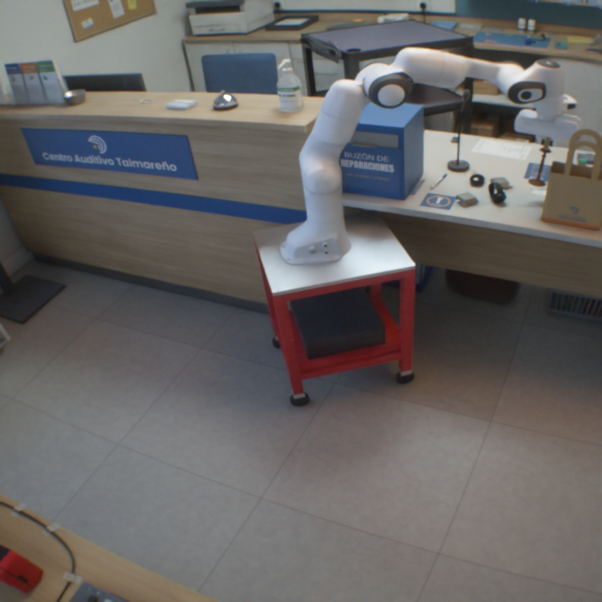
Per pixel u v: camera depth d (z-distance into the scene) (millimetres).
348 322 2079
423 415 2086
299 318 2122
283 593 1587
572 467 1819
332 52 2587
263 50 3618
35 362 2517
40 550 929
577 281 2178
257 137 1913
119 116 2021
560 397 2069
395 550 1668
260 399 2230
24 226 2957
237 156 2009
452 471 1878
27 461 2065
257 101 1961
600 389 2071
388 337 2134
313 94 3097
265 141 1912
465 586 1539
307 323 2096
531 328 2381
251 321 2602
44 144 2394
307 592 1583
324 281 1764
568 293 2304
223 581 1634
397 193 1916
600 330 2321
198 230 2381
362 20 3575
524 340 2330
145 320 2680
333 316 2113
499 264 2292
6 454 2098
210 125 1884
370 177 1915
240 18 3521
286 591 1591
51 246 2976
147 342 2556
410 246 2427
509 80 1509
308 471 1944
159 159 2172
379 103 1453
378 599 1541
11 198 2821
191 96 2094
